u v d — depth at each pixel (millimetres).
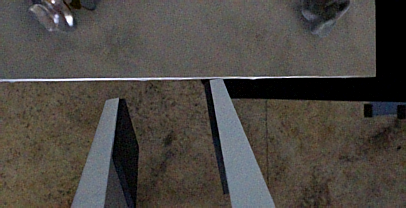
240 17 699
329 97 1013
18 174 1412
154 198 1571
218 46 687
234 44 696
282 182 1755
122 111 169
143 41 645
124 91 1528
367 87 921
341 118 1850
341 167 1854
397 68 865
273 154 1739
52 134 1447
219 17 687
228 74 694
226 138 144
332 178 1839
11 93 1402
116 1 630
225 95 164
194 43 673
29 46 591
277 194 1748
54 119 1448
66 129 1462
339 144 1849
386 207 1942
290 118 1763
